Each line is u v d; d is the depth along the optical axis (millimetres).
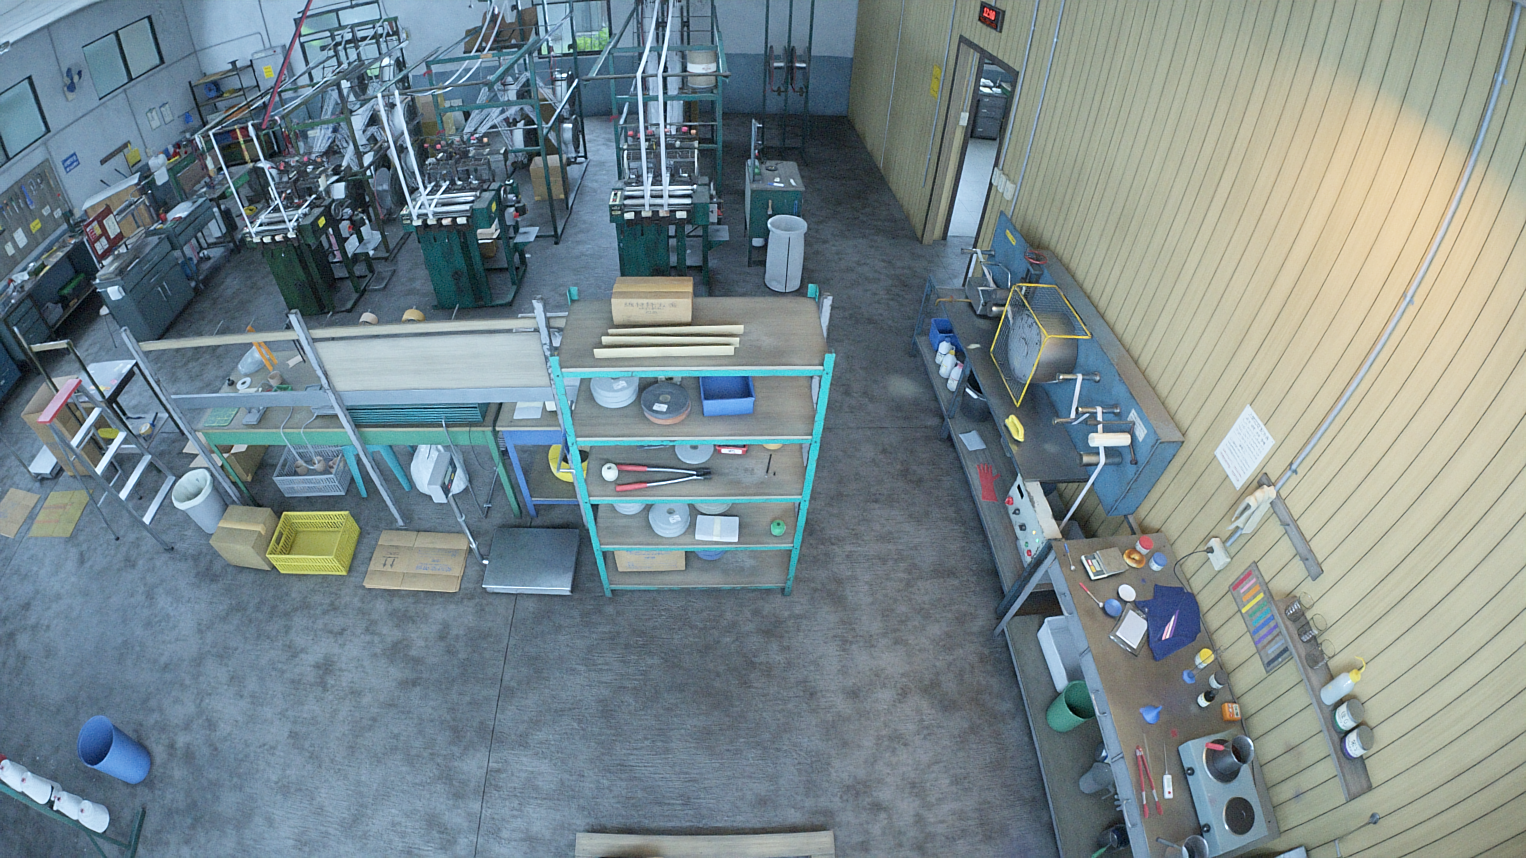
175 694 2805
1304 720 1601
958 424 4020
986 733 2791
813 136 8248
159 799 2361
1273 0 1552
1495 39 646
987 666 3047
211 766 2550
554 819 2553
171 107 7261
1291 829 1511
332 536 3641
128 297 4752
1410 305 1244
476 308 5356
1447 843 785
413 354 2793
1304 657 1579
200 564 3445
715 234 5371
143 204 5592
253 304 5598
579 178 7169
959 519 3730
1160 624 2246
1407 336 1268
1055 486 3276
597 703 2966
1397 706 1184
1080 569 2484
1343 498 1562
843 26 7981
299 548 3567
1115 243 2959
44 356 5211
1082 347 3042
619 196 4632
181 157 7203
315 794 2534
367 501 3851
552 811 2579
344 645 3130
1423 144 1069
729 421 2566
